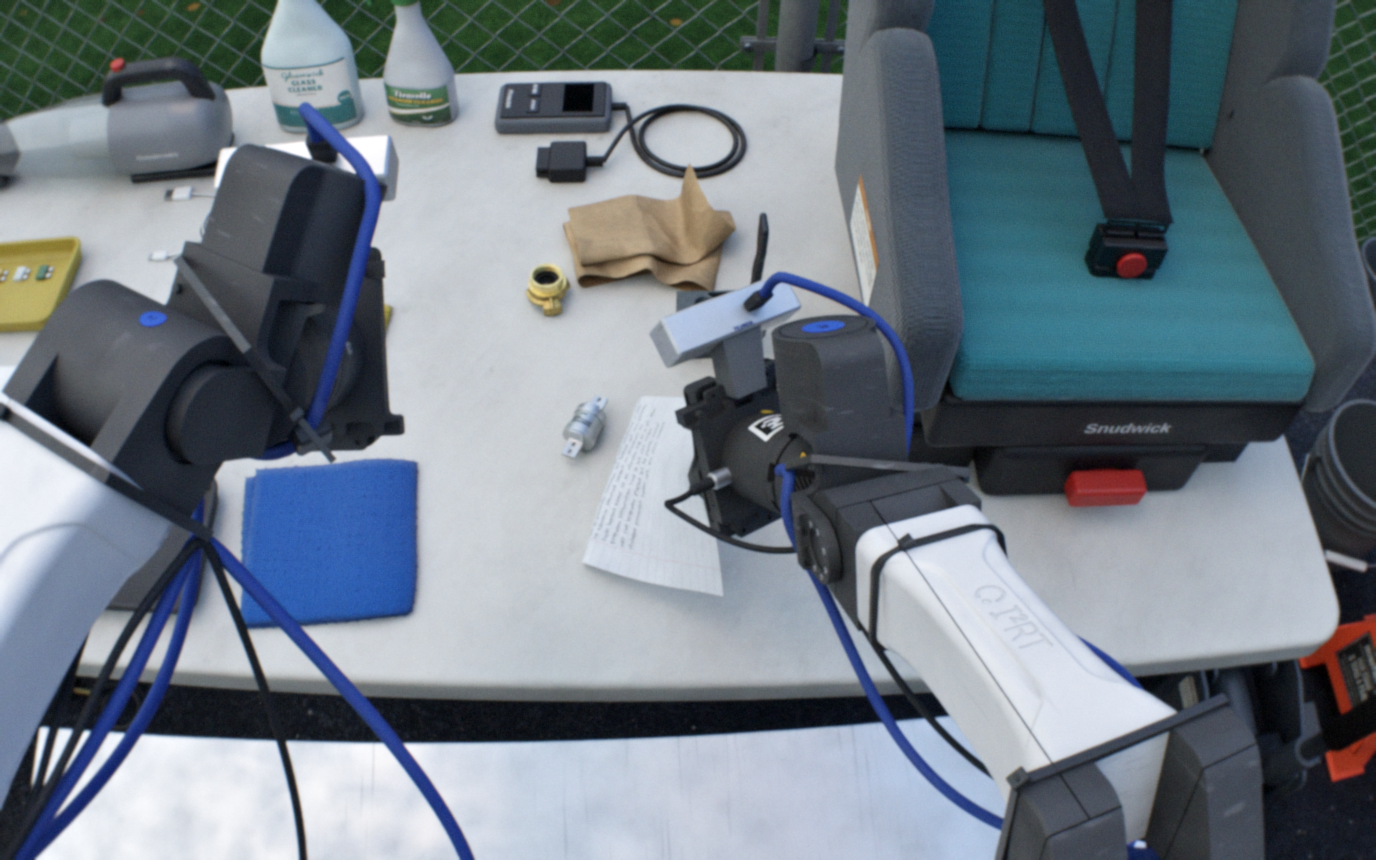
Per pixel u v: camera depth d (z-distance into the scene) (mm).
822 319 601
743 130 1184
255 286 382
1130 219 794
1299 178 797
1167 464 876
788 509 574
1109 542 892
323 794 741
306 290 402
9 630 301
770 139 1176
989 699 395
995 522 901
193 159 1087
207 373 345
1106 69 902
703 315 634
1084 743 346
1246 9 850
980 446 906
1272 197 845
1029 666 389
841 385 549
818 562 541
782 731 786
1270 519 908
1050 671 385
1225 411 812
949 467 539
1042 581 869
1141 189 803
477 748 770
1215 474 935
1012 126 934
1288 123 805
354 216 409
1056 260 841
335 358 410
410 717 1535
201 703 1523
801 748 779
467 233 1079
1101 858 314
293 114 1144
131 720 1476
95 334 339
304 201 390
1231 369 779
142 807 721
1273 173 839
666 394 969
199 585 830
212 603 832
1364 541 1596
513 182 1124
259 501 879
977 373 773
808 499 553
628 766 767
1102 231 809
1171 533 898
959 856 730
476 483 910
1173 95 913
